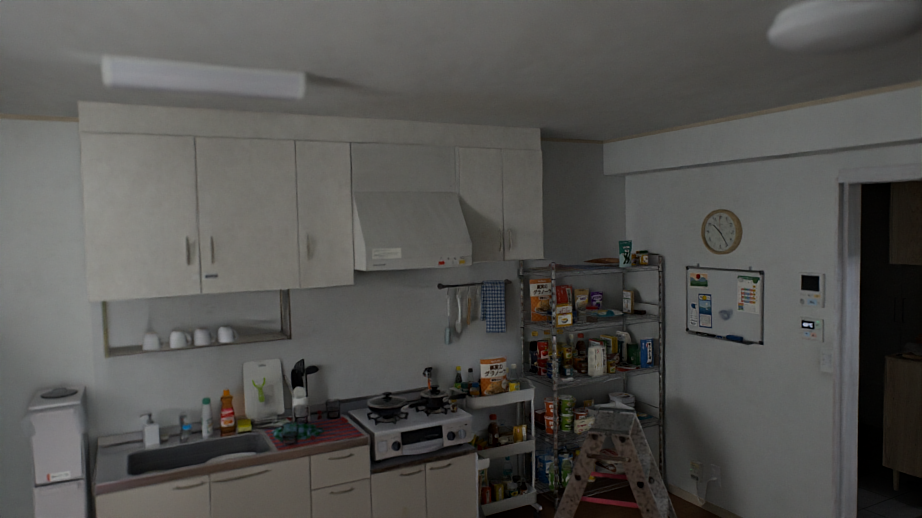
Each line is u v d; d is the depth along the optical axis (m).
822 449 3.333
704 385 4.009
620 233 4.563
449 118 3.372
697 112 3.347
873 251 5.457
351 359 3.679
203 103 2.827
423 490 3.329
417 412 3.533
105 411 3.114
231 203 2.993
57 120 3.067
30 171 3.035
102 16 1.651
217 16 1.670
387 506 3.239
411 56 2.109
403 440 3.287
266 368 3.442
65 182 3.102
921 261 4.031
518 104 3.012
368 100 2.838
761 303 3.602
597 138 4.326
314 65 2.200
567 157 4.323
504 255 3.693
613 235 4.534
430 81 2.485
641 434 3.571
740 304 3.730
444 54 2.093
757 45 2.063
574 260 4.384
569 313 3.916
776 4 1.668
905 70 2.468
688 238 4.071
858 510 3.983
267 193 3.067
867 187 5.478
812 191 3.319
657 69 2.365
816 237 3.311
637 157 4.165
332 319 3.618
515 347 4.191
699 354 4.033
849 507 3.261
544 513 4.033
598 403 4.532
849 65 2.366
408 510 3.294
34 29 1.745
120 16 1.654
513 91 2.709
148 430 3.098
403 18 1.718
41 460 2.796
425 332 3.888
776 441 3.572
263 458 2.931
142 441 3.154
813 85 2.716
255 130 3.049
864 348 5.561
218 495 2.861
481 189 3.605
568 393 4.406
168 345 3.120
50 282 3.090
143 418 3.192
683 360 4.154
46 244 3.077
